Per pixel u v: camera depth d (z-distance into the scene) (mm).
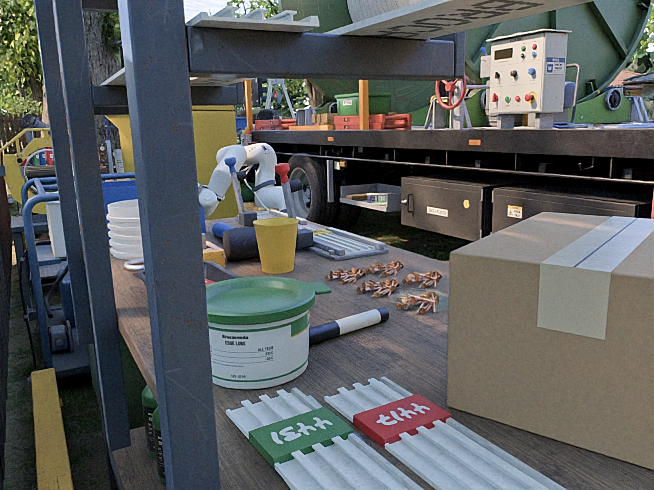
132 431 1468
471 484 374
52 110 1081
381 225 5698
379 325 692
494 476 382
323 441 416
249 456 425
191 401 346
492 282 443
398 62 374
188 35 307
